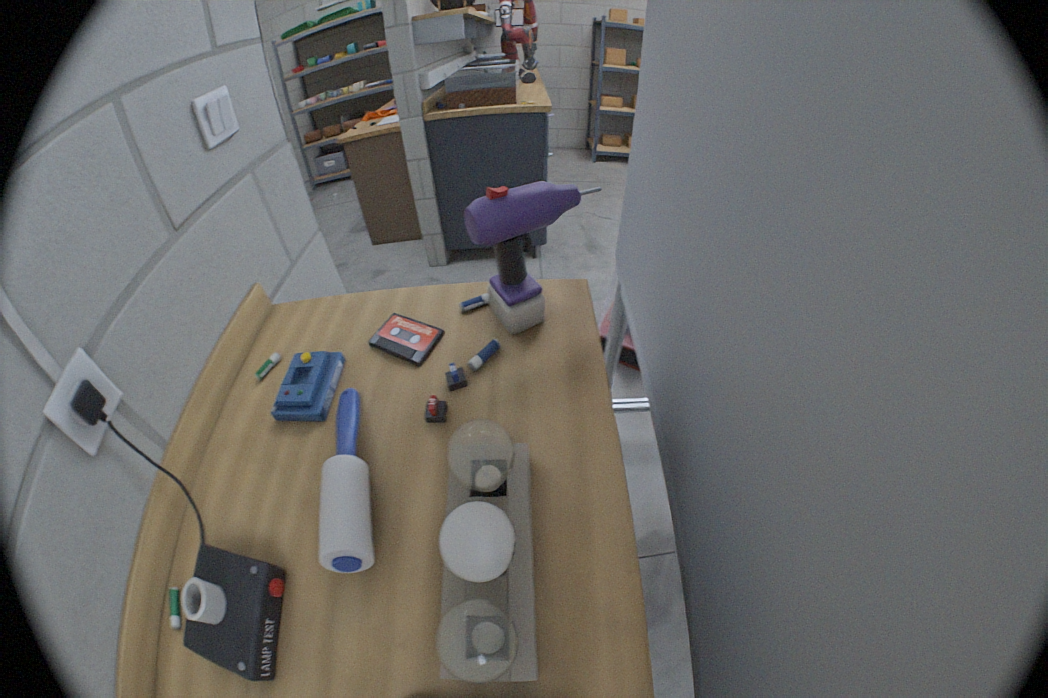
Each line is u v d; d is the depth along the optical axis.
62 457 0.118
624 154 3.156
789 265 0.217
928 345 0.103
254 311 0.474
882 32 0.075
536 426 0.392
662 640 0.917
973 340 0.075
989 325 0.065
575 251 2.180
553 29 2.507
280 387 0.380
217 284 0.395
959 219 0.073
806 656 0.160
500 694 0.227
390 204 2.064
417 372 0.437
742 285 0.287
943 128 0.066
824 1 0.102
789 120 0.182
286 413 0.372
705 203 0.341
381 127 1.691
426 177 1.643
